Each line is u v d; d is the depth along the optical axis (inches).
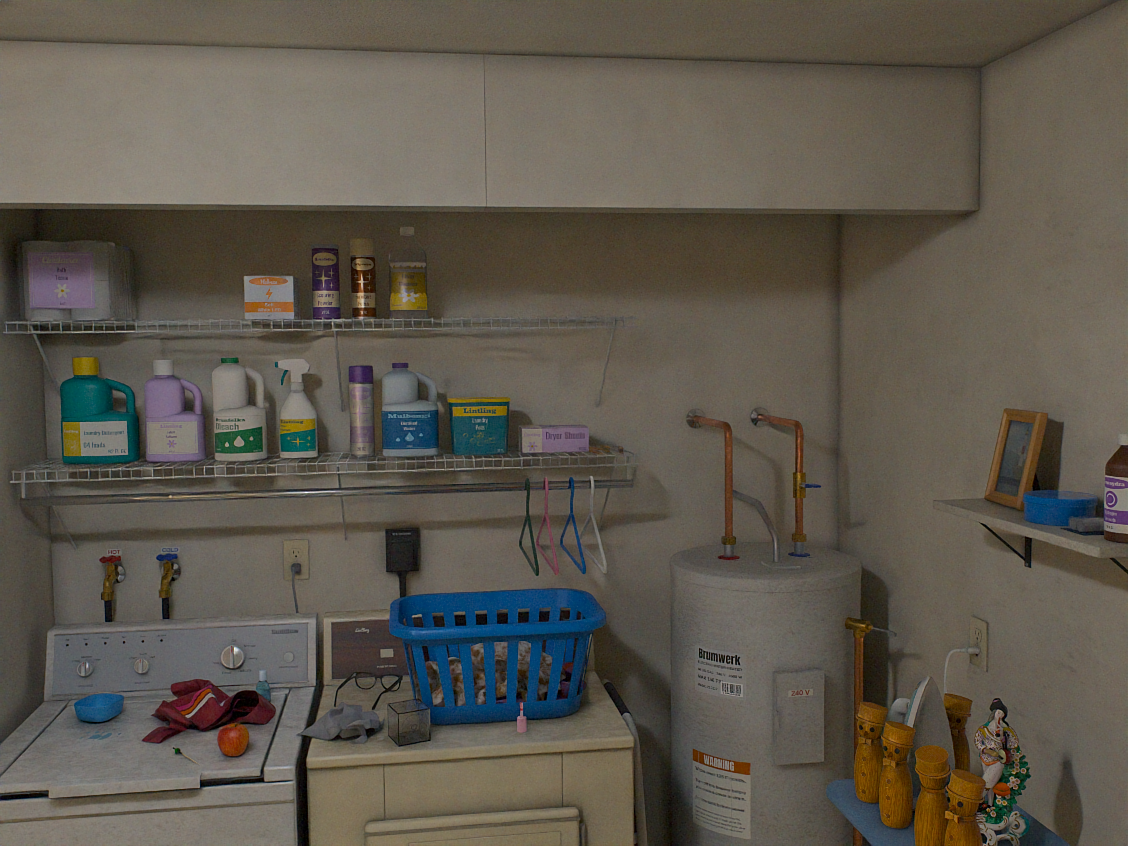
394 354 120.64
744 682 106.41
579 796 96.33
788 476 128.43
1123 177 77.03
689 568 110.48
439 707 98.94
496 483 112.78
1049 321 86.25
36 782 87.63
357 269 112.14
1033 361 88.56
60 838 88.01
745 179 93.01
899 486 113.22
